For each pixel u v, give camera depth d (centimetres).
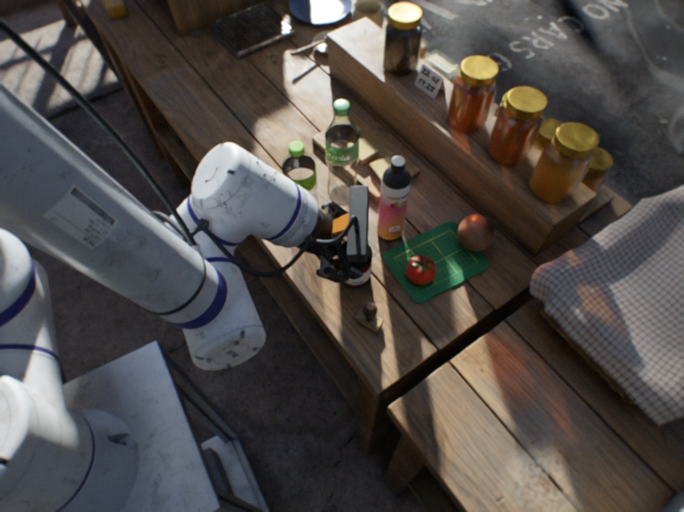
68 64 268.5
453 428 77.6
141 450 78.3
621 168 221.8
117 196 41.3
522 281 92.2
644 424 77.6
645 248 84.8
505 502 71.8
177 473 76.3
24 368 60.4
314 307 89.7
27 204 34.3
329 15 140.3
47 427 57.3
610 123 237.9
